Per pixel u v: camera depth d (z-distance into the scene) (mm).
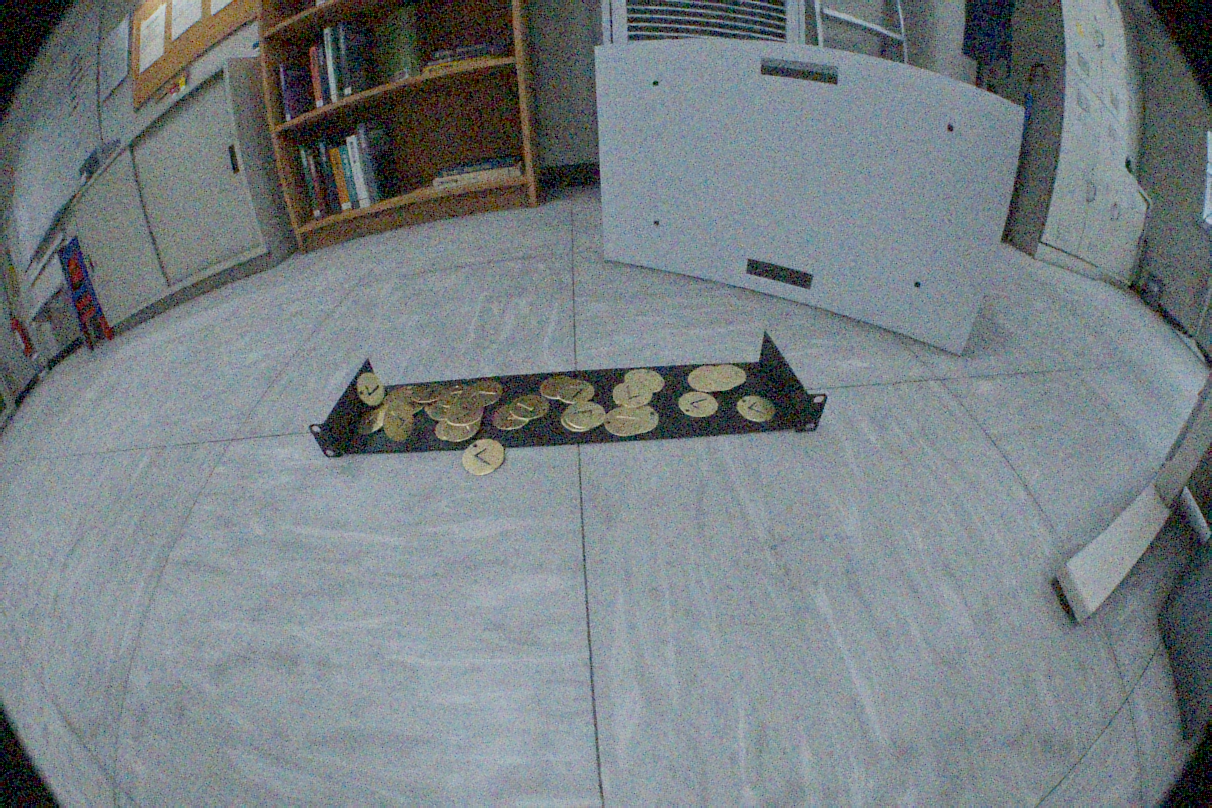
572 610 248
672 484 325
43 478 285
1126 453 275
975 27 586
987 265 368
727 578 260
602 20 707
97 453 359
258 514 299
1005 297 654
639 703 200
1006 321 557
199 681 165
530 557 279
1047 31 416
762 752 170
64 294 738
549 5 879
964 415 366
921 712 164
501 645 229
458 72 804
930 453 328
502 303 588
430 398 410
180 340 679
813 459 335
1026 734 118
